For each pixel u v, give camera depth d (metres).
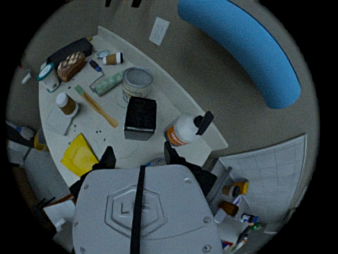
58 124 0.241
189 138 0.270
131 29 0.311
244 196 0.440
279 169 0.171
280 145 0.156
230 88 0.241
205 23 0.093
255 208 0.379
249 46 0.070
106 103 0.354
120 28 0.337
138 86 0.289
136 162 0.327
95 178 0.062
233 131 0.319
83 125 0.296
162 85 0.425
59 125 0.243
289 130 0.118
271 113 0.165
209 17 0.076
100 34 0.449
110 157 0.121
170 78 0.372
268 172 0.228
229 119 0.307
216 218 0.214
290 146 0.117
